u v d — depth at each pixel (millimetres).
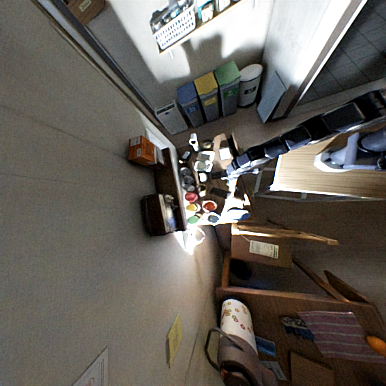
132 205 355
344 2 593
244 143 1522
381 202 1014
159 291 355
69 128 255
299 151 626
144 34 984
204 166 771
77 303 190
